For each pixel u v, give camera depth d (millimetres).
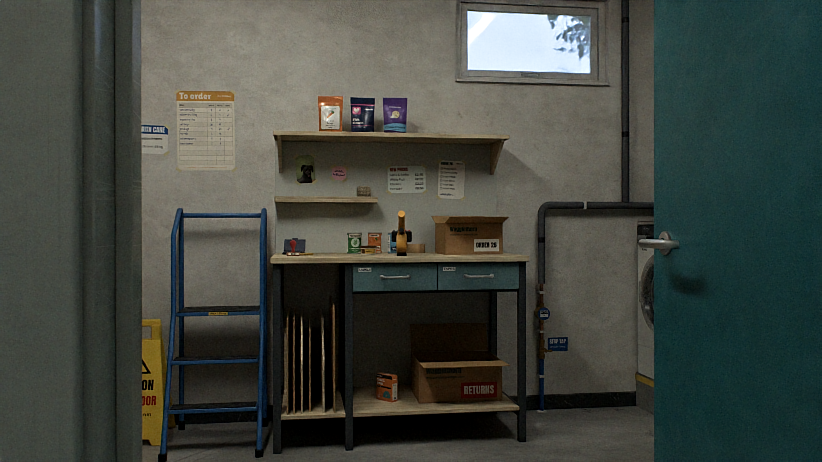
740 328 1284
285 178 3810
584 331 4082
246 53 3800
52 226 427
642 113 4131
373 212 3880
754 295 1242
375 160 3881
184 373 3757
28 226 425
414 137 3671
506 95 4011
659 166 1597
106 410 469
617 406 4106
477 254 3570
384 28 3909
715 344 1367
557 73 4114
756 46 1234
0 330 423
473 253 3565
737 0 1291
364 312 3896
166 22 3739
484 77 4038
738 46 1288
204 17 3768
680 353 1504
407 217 3908
